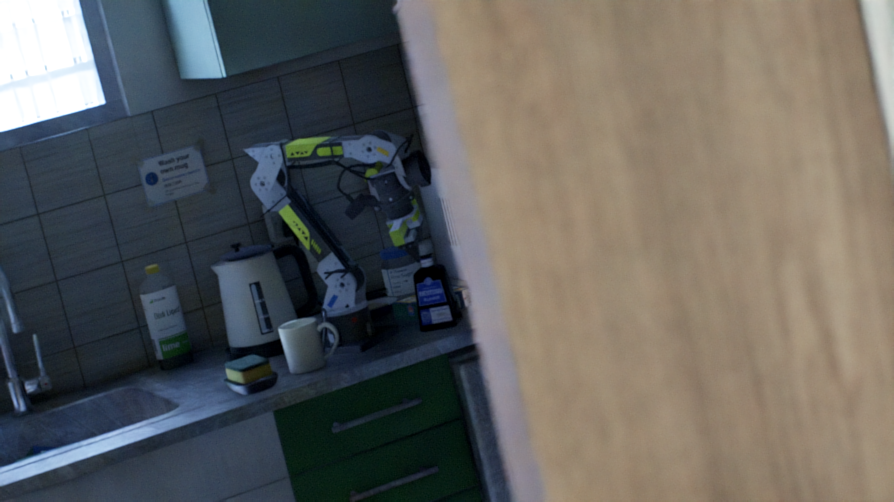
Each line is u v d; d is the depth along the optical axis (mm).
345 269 4265
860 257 1061
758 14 1026
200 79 4611
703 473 1032
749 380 1039
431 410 4241
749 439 1041
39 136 4505
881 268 1066
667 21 1005
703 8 1013
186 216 4621
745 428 1040
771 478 1048
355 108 4765
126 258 4572
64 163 4502
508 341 985
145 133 4570
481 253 984
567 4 983
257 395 4086
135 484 4000
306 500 4145
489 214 974
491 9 967
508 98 974
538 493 1005
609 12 992
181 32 4490
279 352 4398
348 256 4319
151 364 4613
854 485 1069
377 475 4203
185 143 4608
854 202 1057
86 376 4555
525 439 1000
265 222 4696
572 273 994
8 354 4386
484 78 968
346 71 4749
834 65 1046
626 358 1010
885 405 1073
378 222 4809
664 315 1016
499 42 970
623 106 999
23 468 3945
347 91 4754
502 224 977
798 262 1046
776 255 1040
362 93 4769
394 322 4461
